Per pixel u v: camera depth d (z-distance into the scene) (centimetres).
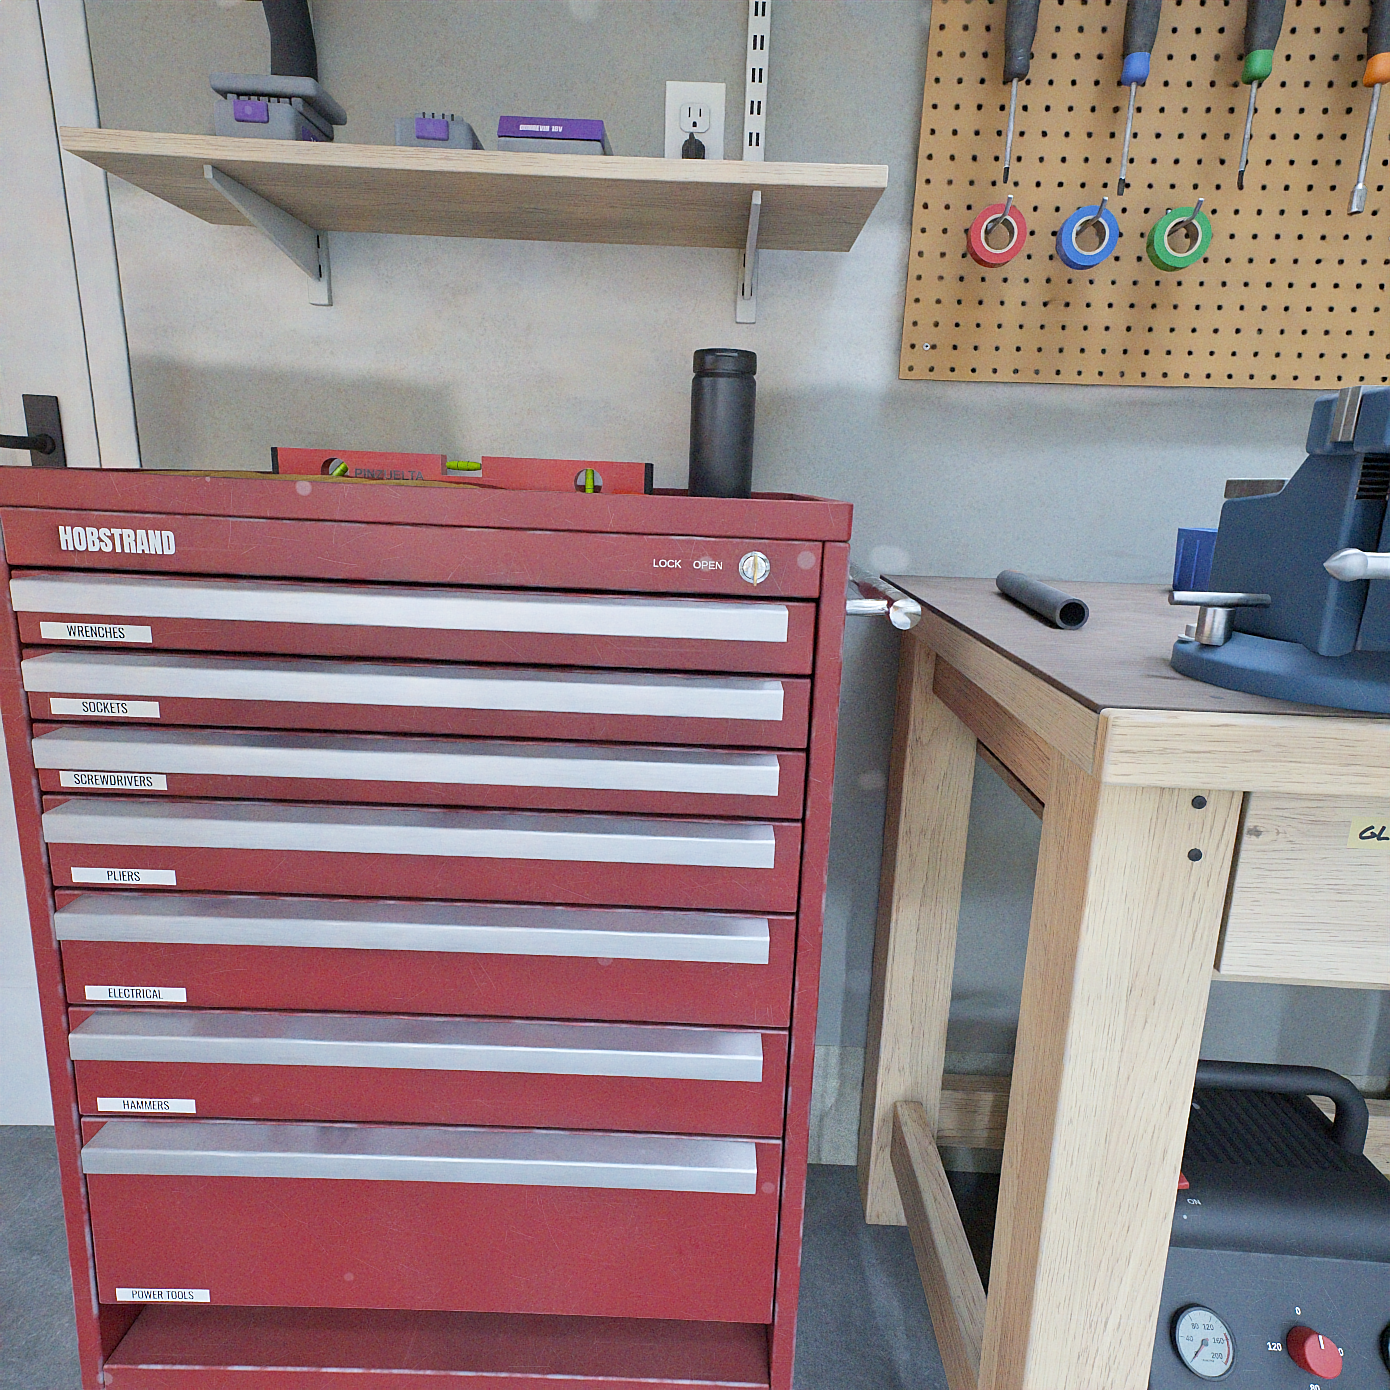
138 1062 81.7
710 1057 76.9
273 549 71.3
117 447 117.0
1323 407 50.9
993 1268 74.3
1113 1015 60.4
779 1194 84.1
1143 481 115.8
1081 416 114.2
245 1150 79.9
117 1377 89.2
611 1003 79.7
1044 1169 64.1
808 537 70.4
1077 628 76.7
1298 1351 79.4
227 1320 93.5
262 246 111.4
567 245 110.7
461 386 114.6
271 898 78.0
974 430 114.7
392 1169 79.8
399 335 113.3
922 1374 107.8
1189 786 49.6
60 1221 125.4
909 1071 122.7
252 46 106.7
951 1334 94.1
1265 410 113.7
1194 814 57.2
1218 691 54.9
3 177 111.8
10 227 113.0
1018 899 129.0
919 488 116.4
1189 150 105.2
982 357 110.4
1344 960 59.3
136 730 74.6
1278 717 49.5
